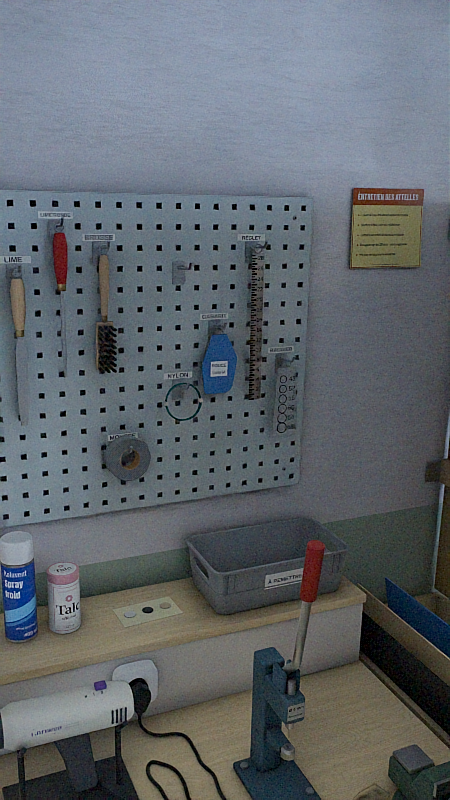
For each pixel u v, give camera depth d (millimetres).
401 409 1743
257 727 1239
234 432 1552
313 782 1251
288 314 1534
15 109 1251
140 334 1415
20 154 1272
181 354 1460
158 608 1470
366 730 1377
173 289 1420
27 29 1229
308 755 1311
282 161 1469
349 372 1658
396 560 1855
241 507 1631
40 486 1410
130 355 1418
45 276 1317
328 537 1597
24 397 1316
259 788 1217
